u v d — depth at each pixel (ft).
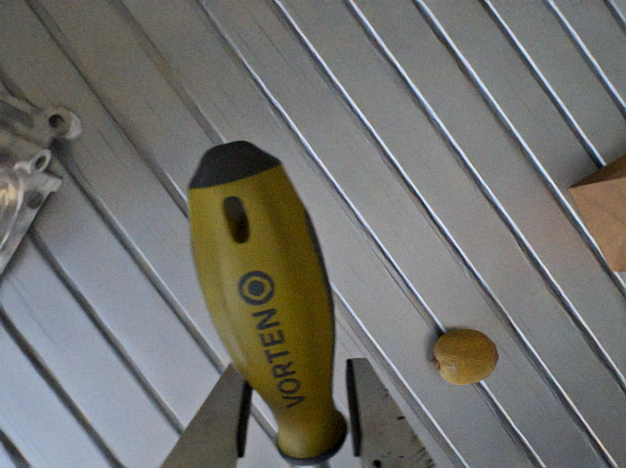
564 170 1.462
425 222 1.394
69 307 1.254
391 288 1.370
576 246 1.453
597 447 1.467
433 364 1.373
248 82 1.351
